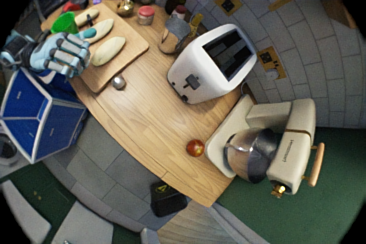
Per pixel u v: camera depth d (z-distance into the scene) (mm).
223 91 245
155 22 350
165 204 1083
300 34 182
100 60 249
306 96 305
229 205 412
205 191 453
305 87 288
